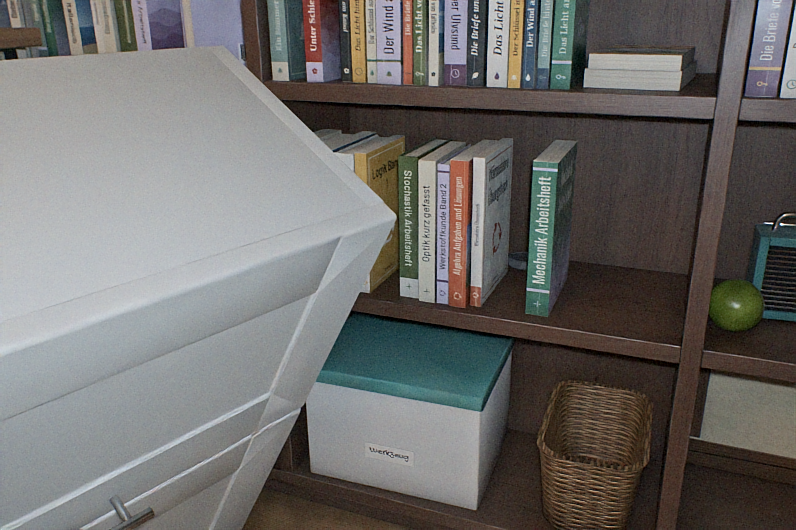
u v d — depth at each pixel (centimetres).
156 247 63.1
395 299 110.8
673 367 125.3
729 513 118.4
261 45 104.0
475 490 118.4
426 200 104.0
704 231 88.5
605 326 100.7
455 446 116.8
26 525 70.8
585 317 103.6
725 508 119.5
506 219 115.8
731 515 117.9
